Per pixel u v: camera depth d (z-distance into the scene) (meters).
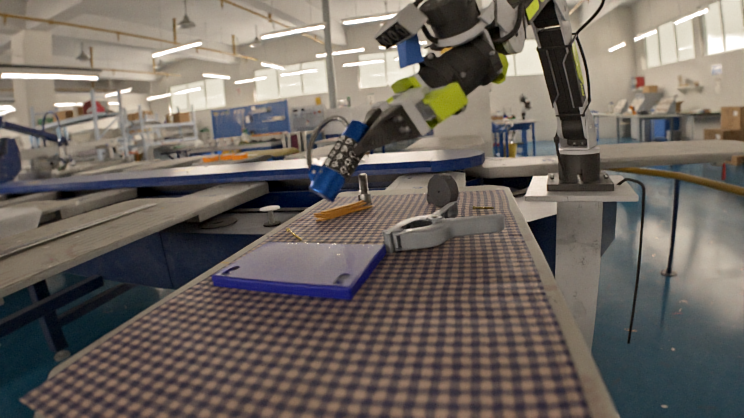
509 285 0.381
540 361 0.251
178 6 7.249
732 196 3.267
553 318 0.307
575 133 0.740
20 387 1.137
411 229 0.514
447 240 0.543
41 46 5.184
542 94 10.852
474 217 0.530
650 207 3.306
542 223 0.888
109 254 1.073
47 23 4.938
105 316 1.899
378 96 11.752
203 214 1.059
